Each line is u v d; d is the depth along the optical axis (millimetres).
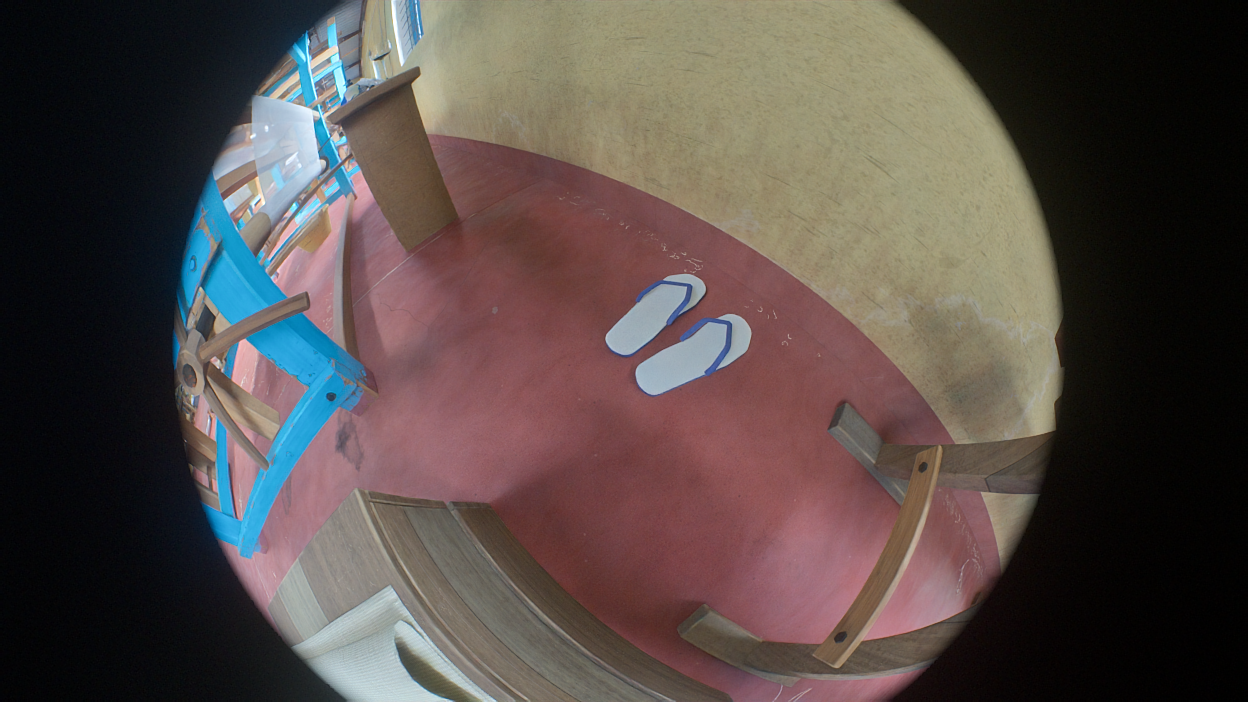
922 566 188
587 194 781
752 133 332
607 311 546
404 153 480
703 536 337
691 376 456
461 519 253
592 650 179
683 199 550
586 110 527
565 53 402
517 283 593
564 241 665
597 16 274
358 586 83
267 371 465
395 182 519
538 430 427
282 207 275
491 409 444
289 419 240
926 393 308
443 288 598
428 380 470
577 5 258
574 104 532
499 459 400
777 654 155
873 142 189
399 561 115
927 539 224
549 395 458
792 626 224
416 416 431
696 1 168
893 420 398
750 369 477
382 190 502
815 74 176
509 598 186
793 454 392
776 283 512
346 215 850
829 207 322
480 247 673
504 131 826
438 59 658
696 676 195
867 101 148
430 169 581
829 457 381
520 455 405
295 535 216
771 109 275
